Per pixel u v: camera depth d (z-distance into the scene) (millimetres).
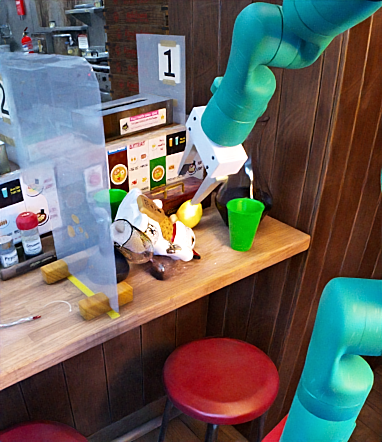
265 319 1325
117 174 1120
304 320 1263
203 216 1156
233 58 483
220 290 1460
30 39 5361
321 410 567
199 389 1108
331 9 331
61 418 1517
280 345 1315
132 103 1097
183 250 931
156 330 1489
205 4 955
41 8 4881
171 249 925
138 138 1085
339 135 868
